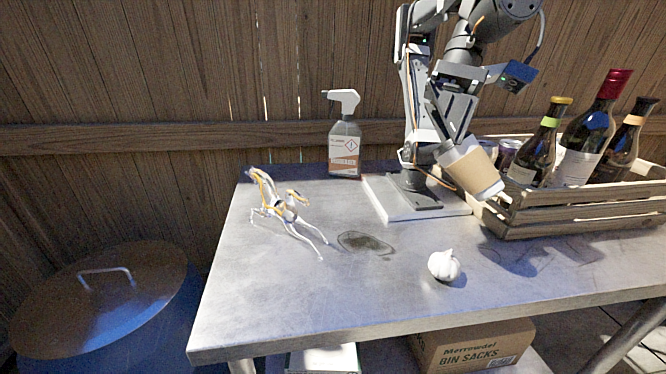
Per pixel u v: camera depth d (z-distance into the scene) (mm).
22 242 810
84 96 705
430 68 820
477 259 479
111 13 629
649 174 592
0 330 821
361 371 800
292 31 707
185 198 903
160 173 844
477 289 421
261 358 1087
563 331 1227
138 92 721
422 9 526
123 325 538
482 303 399
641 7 828
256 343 342
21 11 603
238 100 772
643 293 448
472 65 390
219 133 779
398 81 820
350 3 697
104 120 742
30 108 700
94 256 696
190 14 654
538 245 518
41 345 500
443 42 785
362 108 844
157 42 672
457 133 377
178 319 620
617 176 560
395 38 641
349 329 360
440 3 450
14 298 869
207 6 651
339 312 379
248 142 807
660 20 859
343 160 708
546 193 472
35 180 793
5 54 637
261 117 808
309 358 825
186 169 852
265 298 396
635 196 516
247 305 384
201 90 743
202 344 334
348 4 697
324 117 840
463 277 442
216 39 688
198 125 758
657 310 582
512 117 927
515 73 374
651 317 593
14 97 682
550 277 447
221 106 772
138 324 545
